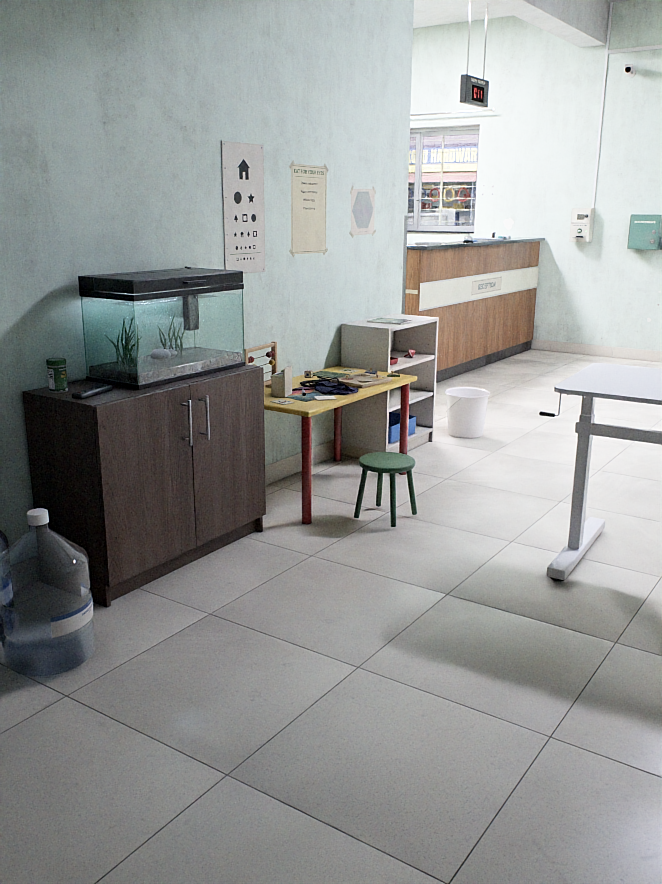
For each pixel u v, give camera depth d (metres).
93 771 2.043
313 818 1.890
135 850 1.796
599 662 2.549
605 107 7.378
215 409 3.148
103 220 3.066
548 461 4.577
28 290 2.850
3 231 2.737
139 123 3.135
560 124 7.625
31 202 2.806
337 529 3.586
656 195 7.302
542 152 7.772
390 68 4.499
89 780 2.011
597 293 7.774
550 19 6.300
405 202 4.856
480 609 2.879
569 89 7.515
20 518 2.970
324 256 4.266
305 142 3.987
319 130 4.064
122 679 2.439
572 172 7.659
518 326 7.833
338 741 2.163
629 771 2.057
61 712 2.280
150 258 3.286
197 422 3.076
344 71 4.158
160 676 2.456
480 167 8.139
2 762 2.075
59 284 2.950
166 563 3.124
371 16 4.276
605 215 7.579
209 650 2.601
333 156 4.194
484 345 7.246
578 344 7.970
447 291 6.478
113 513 2.801
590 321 7.868
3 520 2.913
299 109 3.910
